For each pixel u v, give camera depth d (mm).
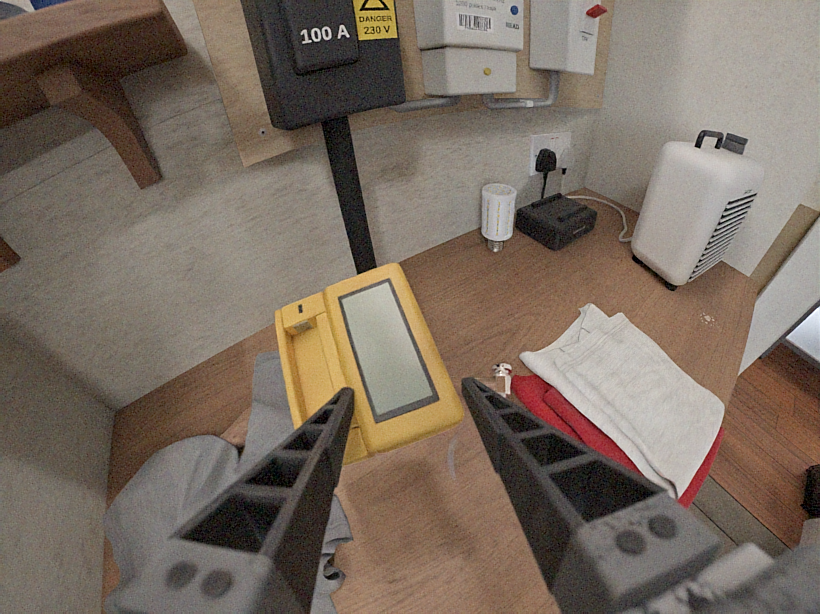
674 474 174
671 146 281
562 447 60
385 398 109
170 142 201
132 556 163
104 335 246
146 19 82
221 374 341
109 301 235
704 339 301
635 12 322
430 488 235
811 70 174
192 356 346
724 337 296
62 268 183
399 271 138
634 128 471
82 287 206
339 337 124
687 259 319
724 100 291
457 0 197
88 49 80
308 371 133
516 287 410
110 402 285
